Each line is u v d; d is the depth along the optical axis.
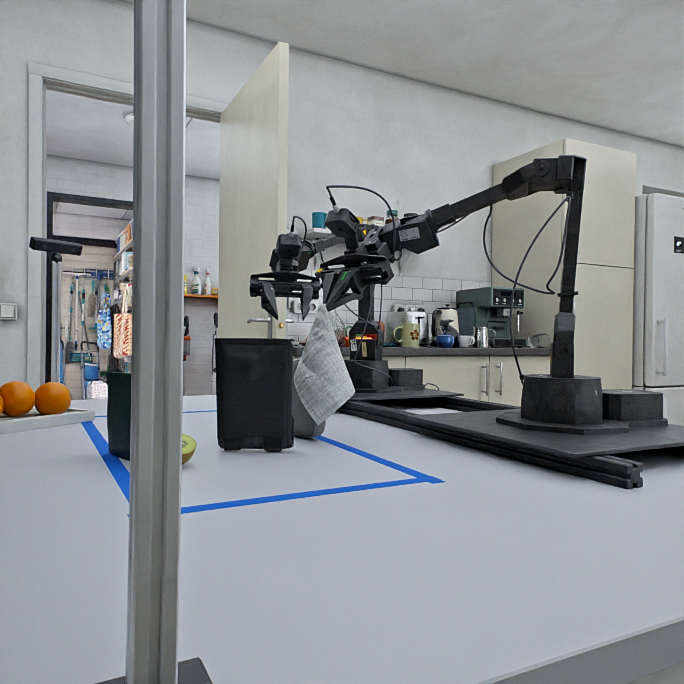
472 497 0.660
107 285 7.886
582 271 3.345
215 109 2.940
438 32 2.968
